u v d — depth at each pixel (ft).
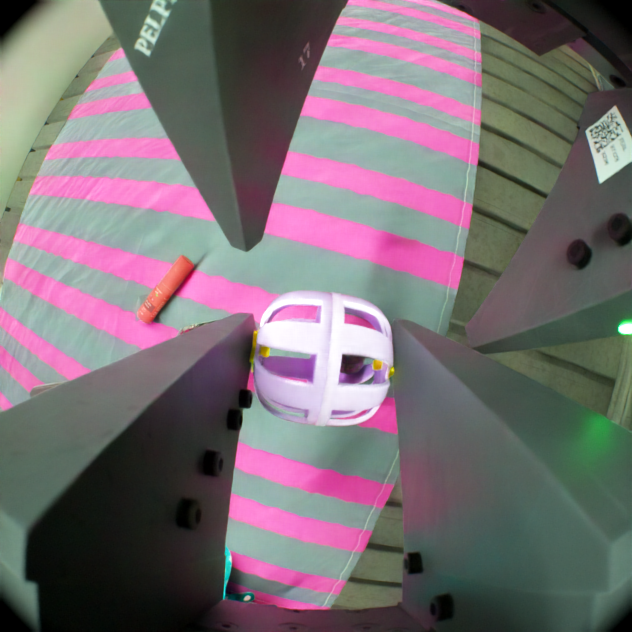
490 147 0.773
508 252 0.757
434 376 0.193
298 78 0.168
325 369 0.251
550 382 0.733
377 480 0.745
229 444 0.232
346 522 0.742
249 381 0.771
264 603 0.735
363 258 0.773
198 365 0.170
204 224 0.798
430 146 0.779
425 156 0.778
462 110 0.780
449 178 0.772
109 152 0.836
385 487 0.742
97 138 0.846
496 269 0.757
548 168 0.760
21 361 0.822
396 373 0.296
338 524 0.743
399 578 0.724
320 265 0.777
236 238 0.240
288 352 0.771
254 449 0.764
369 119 0.791
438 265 0.763
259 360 0.308
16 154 0.805
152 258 0.802
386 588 0.723
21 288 0.836
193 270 0.793
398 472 0.743
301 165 0.792
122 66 0.871
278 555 0.745
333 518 0.744
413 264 0.766
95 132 0.849
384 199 0.777
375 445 0.750
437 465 0.169
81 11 0.576
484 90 0.783
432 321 0.757
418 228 0.770
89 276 0.813
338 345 0.255
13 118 0.660
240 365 0.272
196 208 0.802
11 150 0.757
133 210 0.814
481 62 0.787
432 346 0.220
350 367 0.345
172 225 0.803
